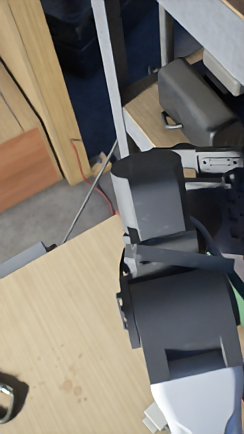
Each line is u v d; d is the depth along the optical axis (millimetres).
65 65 2405
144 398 805
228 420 322
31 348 866
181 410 321
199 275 333
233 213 456
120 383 821
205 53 584
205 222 426
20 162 1876
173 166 352
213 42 364
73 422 798
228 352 318
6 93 1847
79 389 823
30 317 895
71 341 865
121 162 380
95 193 2055
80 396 817
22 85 1788
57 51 2345
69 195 2063
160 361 317
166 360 317
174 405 320
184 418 321
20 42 1386
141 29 2528
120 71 671
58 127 1748
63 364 846
